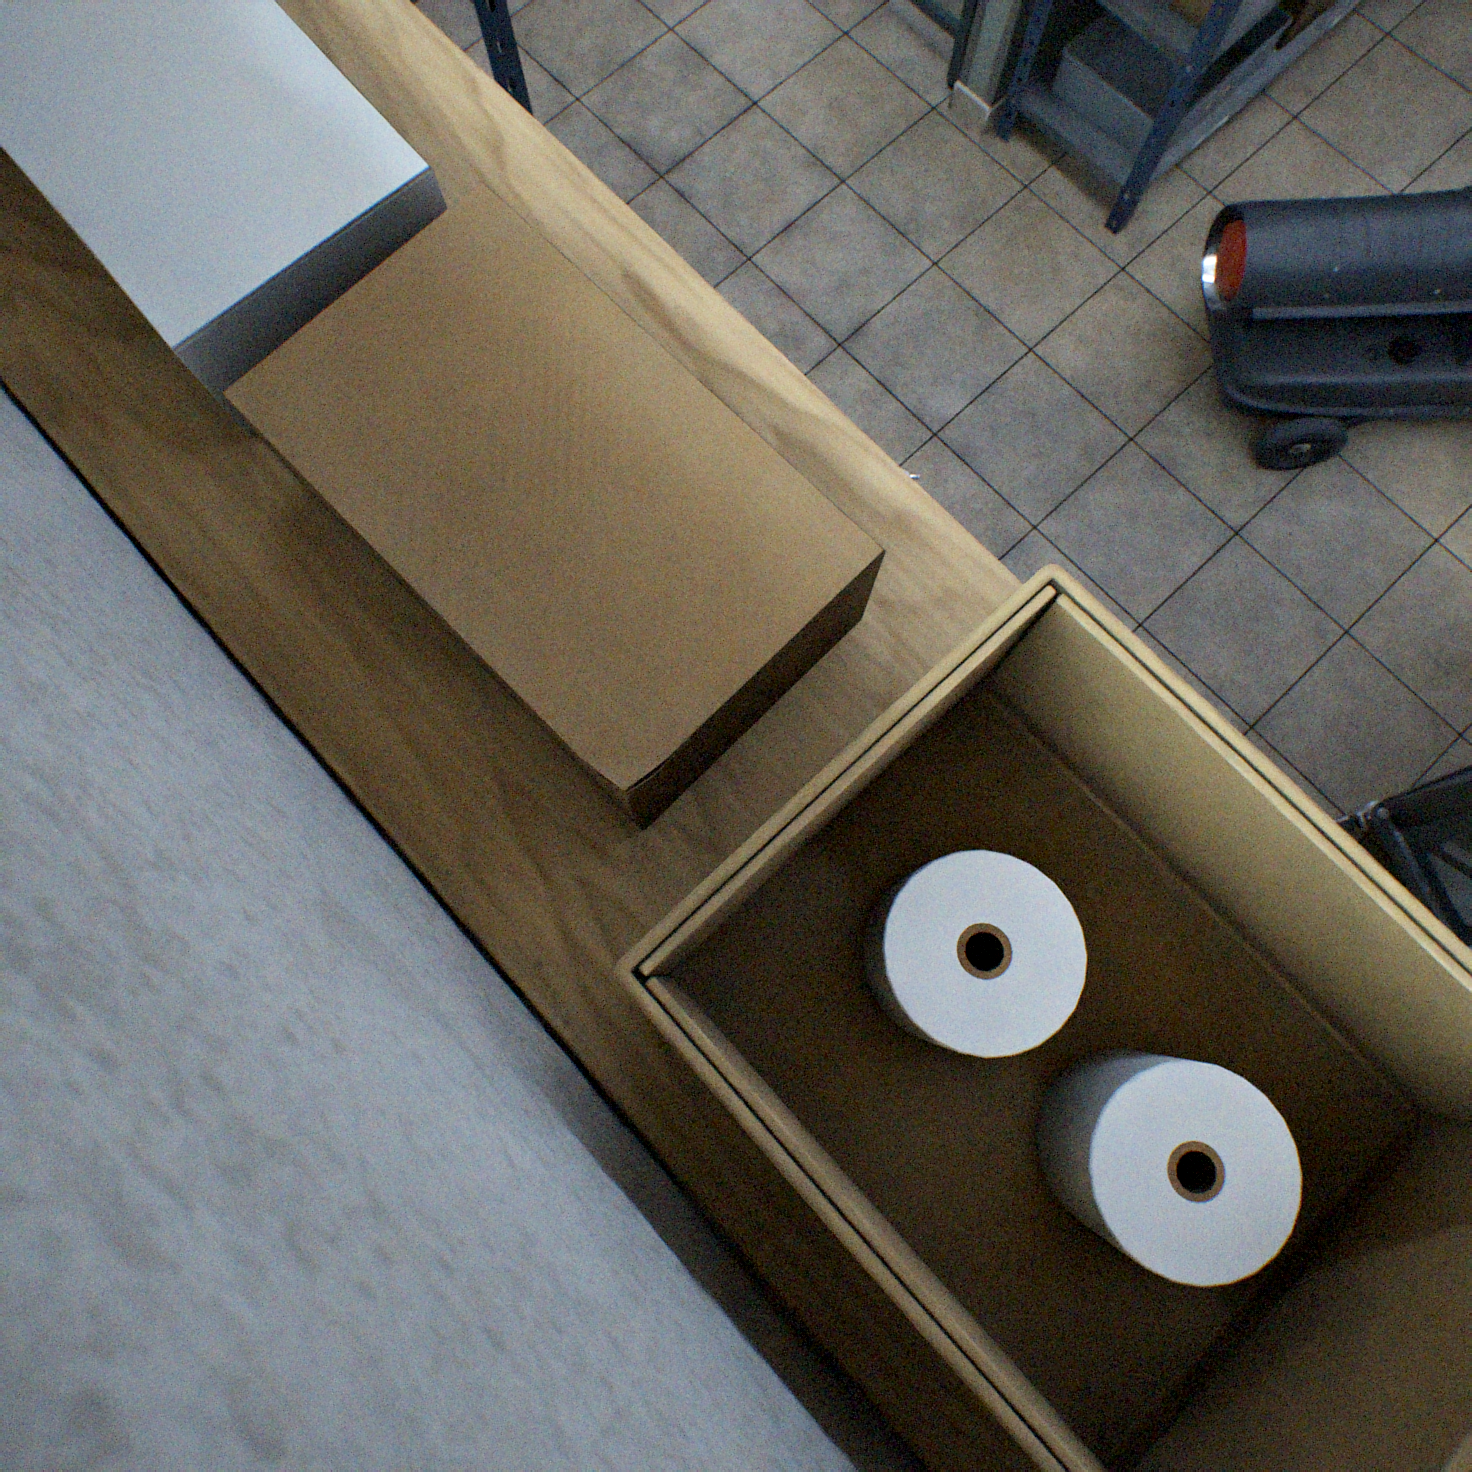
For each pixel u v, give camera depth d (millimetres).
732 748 406
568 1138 298
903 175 2497
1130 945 384
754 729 408
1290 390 2116
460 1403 142
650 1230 298
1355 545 2274
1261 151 2504
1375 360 2083
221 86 401
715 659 342
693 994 381
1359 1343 297
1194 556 2271
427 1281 161
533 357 367
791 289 2430
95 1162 116
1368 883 285
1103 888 389
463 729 409
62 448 439
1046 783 398
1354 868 286
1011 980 325
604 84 2564
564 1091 339
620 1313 224
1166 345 2387
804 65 2573
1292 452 2243
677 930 284
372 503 355
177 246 385
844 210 2476
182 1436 98
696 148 2521
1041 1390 351
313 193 389
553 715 338
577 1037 382
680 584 348
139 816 207
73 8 408
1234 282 1976
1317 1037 376
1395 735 2178
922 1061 375
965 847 393
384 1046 226
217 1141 140
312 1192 152
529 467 358
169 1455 95
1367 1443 272
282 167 392
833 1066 375
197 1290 114
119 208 389
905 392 2368
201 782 260
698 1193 370
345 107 398
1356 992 332
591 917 392
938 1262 361
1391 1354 287
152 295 380
